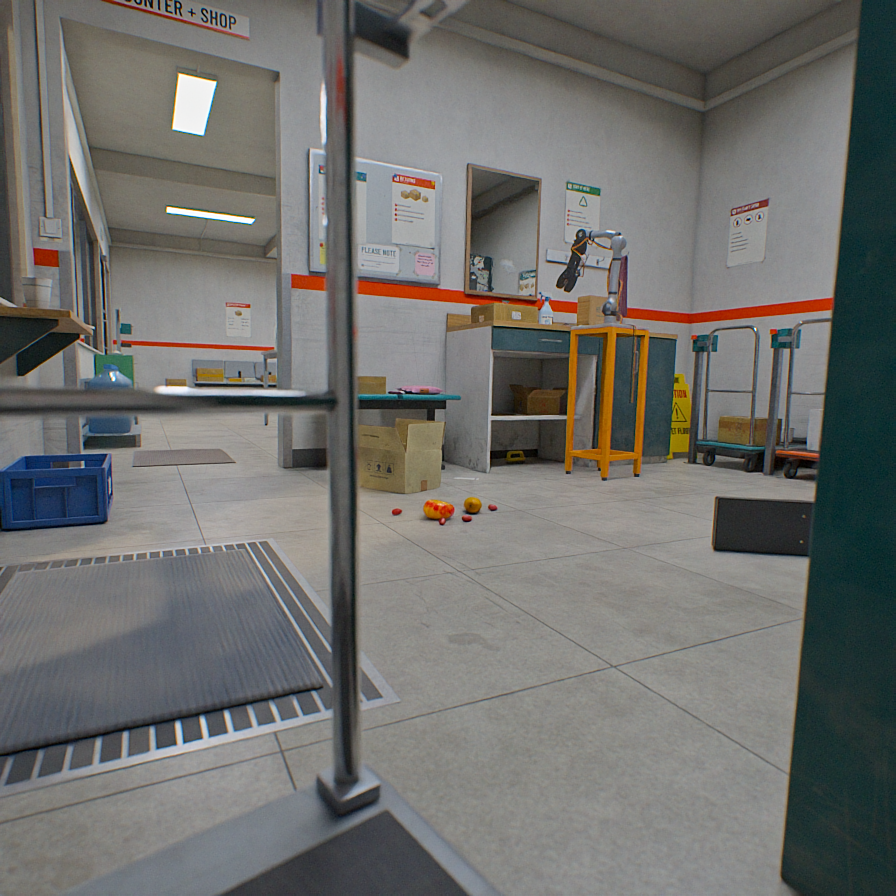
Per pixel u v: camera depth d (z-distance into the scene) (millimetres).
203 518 2168
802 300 3936
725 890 610
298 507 2389
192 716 899
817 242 3837
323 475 3202
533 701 965
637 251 4430
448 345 3772
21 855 635
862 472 543
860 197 537
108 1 2813
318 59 3268
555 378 4005
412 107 3536
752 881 621
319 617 1284
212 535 1937
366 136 3433
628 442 3829
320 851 442
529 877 621
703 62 4386
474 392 3493
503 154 3842
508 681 1028
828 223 3772
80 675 1003
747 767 808
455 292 3795
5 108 2524
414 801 729
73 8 2759
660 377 3893
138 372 10072
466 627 1252
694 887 612
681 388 4357
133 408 379
